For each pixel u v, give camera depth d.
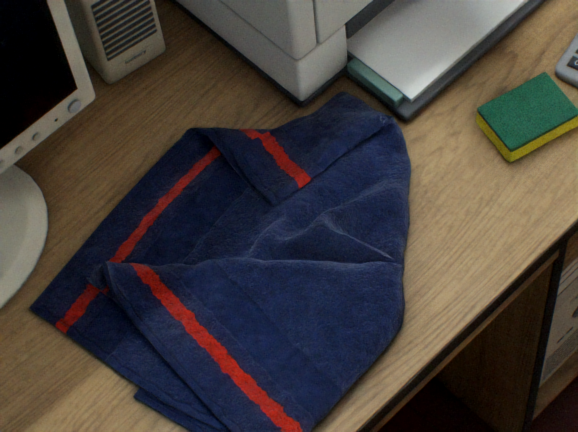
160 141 1.361
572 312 1.766
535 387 1.759
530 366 1.699
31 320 1.272
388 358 1.227
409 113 1.341
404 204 1.285
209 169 1.327
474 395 1.921
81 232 1.315
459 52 1.364
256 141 1.329
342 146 1.313
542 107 1.320
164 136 1.364
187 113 1.375
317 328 1.221
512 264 1.265
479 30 1.376
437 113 1.354
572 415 1.969
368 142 1.327
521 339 1.665
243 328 1.229
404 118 1.341
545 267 1.404
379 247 1.270
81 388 1.234
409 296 1.256
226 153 1.325
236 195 1.318
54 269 1.297
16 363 1.251
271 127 1.360
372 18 1.349
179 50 1.416
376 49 1.373
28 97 1.208
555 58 1.376
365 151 1.320
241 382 1.208
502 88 1.363
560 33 1.391
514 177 1.311
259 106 1.373
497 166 1.318
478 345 1.785
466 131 1.341
